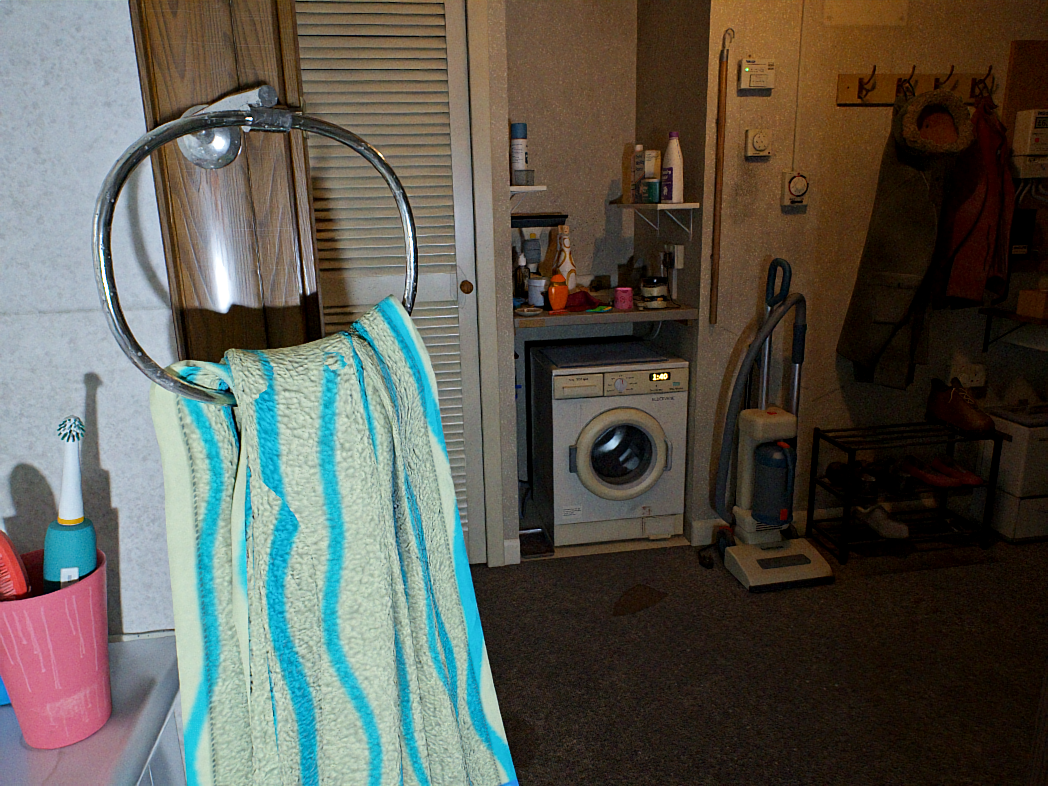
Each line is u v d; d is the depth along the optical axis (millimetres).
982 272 2482
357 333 526
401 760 539
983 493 2856
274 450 464
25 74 562
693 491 2773
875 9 2444
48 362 614
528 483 3397
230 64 574
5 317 601
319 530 493
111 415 633
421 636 560
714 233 2519
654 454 2747
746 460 2593
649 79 2945
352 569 507
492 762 684
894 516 2712
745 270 2593
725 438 2537
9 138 571
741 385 2468
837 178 2565
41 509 643
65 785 508
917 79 2506
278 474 468
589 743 1810
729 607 2389
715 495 2646
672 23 2675
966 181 2500
